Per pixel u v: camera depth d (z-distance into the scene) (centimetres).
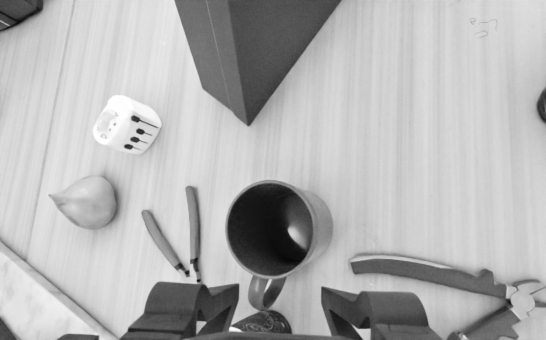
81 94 50.3
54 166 49.9
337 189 32.8
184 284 12.0
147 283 39.8
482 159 28.5
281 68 35.2
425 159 30.2
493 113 28.7
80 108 49.8
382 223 30.7
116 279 41.7
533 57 28.3
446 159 29.5
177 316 11.0
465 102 29.7
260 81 33.6
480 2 30.6
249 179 36.8
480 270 27.2
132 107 38.1
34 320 43.6
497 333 25.0
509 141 27.9
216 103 40.3
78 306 43.1
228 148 38.5
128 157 44.4
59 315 42.0
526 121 27.7
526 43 28.6
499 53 29.3
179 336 9.7
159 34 46.0
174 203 40.2
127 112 37.8
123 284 41.2
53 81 53.5
